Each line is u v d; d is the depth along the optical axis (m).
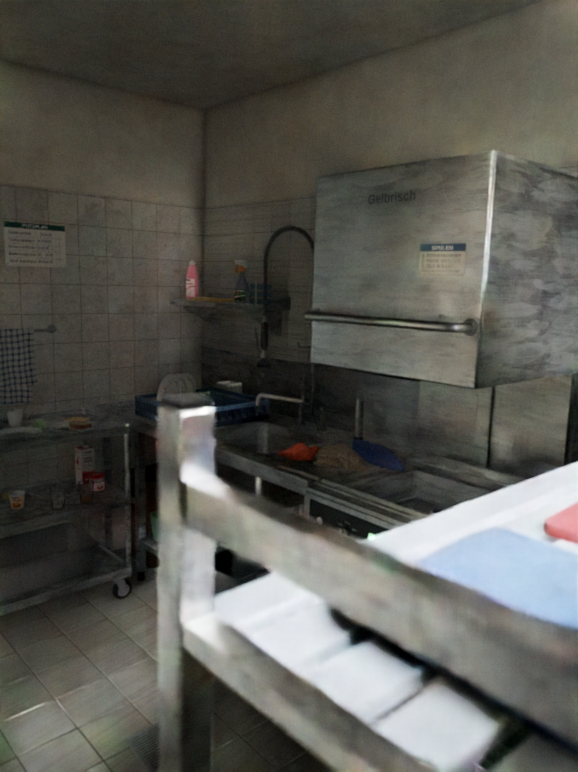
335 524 2.165
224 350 3.777
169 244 3.716
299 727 0.335
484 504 0.658
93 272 3.436
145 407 3.269
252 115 3.448
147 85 3.330
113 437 3.645
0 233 3.104
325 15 2.401
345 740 0.315
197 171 3.784
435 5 2.298
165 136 3.618
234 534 0.368
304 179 3.196
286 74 3.085
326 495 2.193
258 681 0.360
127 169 3.494
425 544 0.555
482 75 2.440
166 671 0.434
